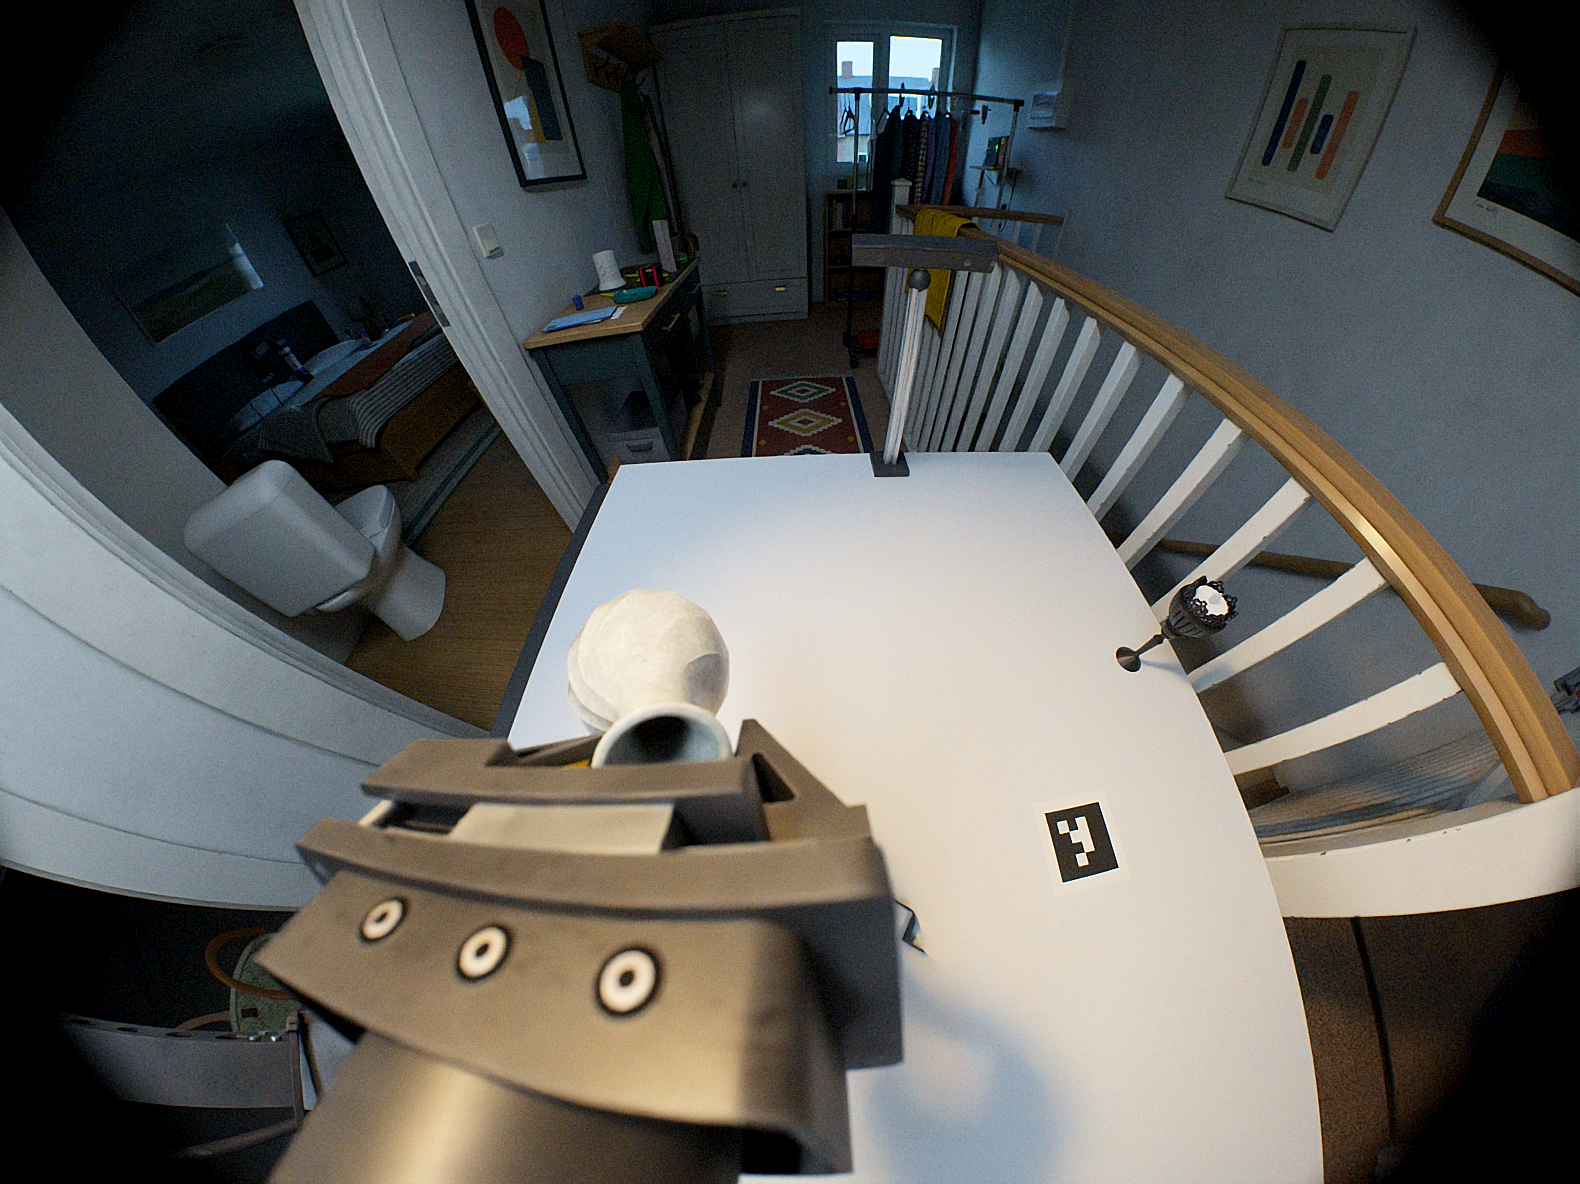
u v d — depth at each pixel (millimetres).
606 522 586
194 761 249
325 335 2424
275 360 2023
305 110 1332
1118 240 1255
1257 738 832
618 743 85
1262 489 852
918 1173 133
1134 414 1360
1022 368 2169
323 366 2198
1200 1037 152
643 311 1016
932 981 228
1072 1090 155
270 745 356
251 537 649
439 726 685
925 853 292
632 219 1676
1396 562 176
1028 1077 169
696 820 53
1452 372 314
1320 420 653
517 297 945
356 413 1533
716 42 1589
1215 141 711
